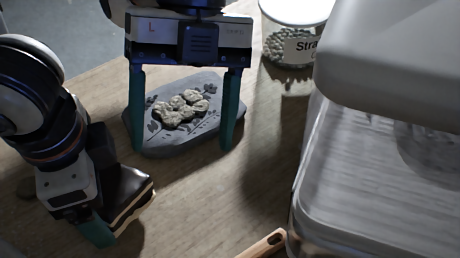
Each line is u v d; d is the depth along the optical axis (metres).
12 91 0.453
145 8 0.508
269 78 0.849
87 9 2.231
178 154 0.756
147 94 0.804
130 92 0.536
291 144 0.768
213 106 0.788
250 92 0.831
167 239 0.675
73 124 0.528
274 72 0.858
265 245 0.656
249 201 0.709
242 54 0.541
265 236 0.678
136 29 0.506
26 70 0.464
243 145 0.767
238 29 0.533
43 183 0.537
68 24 2.173
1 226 0.686
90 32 2.145
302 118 0.799
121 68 0.861
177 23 0.515
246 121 0.794
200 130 0.759
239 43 0.536
